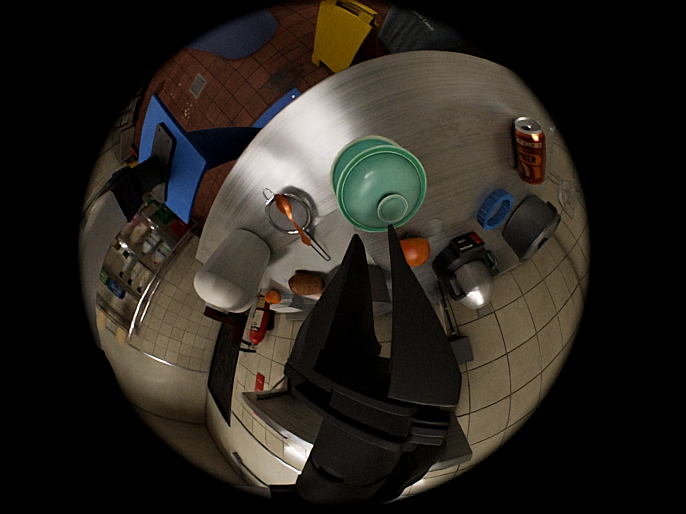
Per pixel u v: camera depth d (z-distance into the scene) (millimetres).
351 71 50
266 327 653
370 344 78
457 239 219
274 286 463
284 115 89
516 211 117
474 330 211
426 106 66
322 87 66
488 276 163
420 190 96
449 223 198
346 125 102
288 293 517
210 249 286
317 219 212
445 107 58
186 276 955
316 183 162
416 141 104
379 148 77
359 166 88
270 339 632
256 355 599
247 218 206
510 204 104
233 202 176
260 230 232
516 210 117
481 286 164
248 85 285
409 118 84
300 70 276
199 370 616
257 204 185
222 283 148
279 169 143
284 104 449
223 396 447
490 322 185
